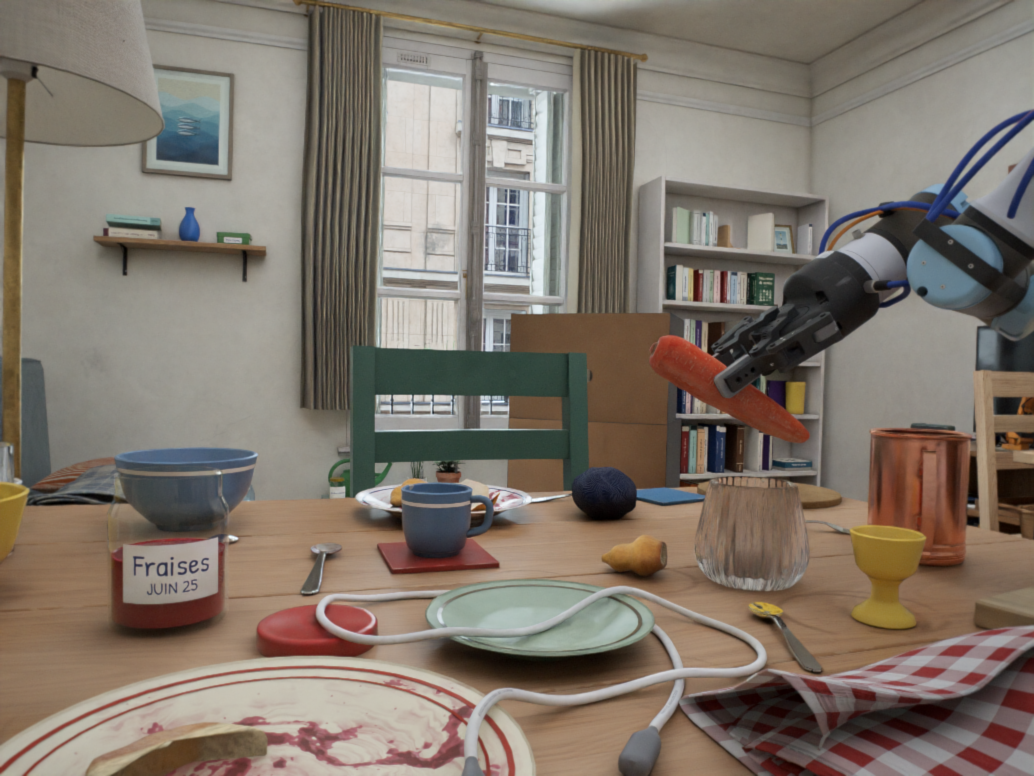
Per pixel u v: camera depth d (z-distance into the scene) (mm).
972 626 488
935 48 3325
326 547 657
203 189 3162
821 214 3904
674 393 2755
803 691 283
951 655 347
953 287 543
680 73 3845
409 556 629
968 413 3158
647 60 3763
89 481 2126
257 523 768
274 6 3213
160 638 437
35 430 2603
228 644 431
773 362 619
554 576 597
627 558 598
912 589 574
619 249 3599
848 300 643
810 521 795
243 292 3227
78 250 3019
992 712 313
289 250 3281
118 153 3053
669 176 3582
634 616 454
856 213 699
